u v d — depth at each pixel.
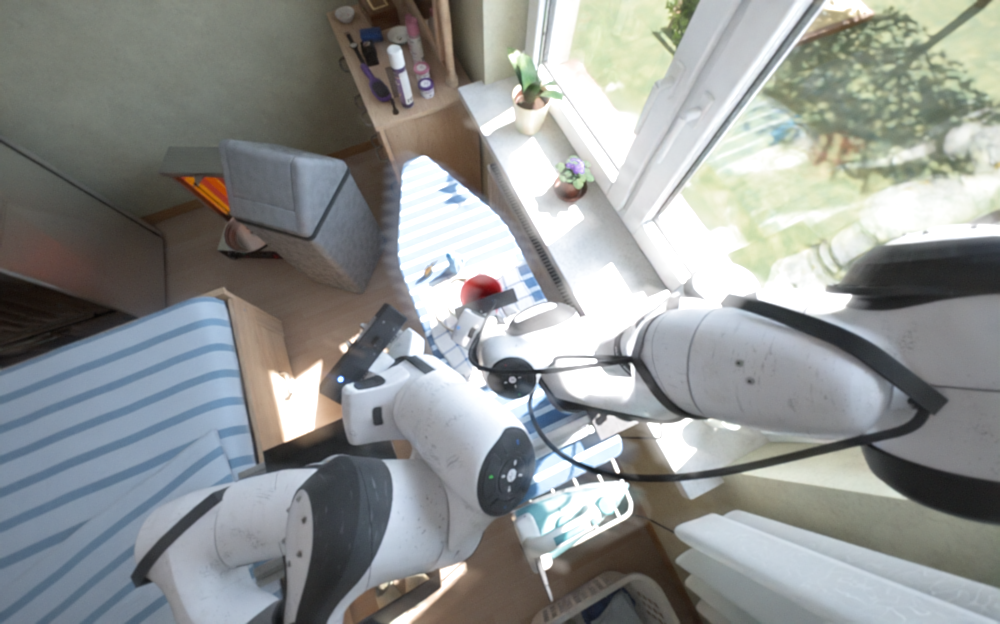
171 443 1.230
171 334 1.364
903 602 0.380
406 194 1.161
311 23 1.633
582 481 1.653
